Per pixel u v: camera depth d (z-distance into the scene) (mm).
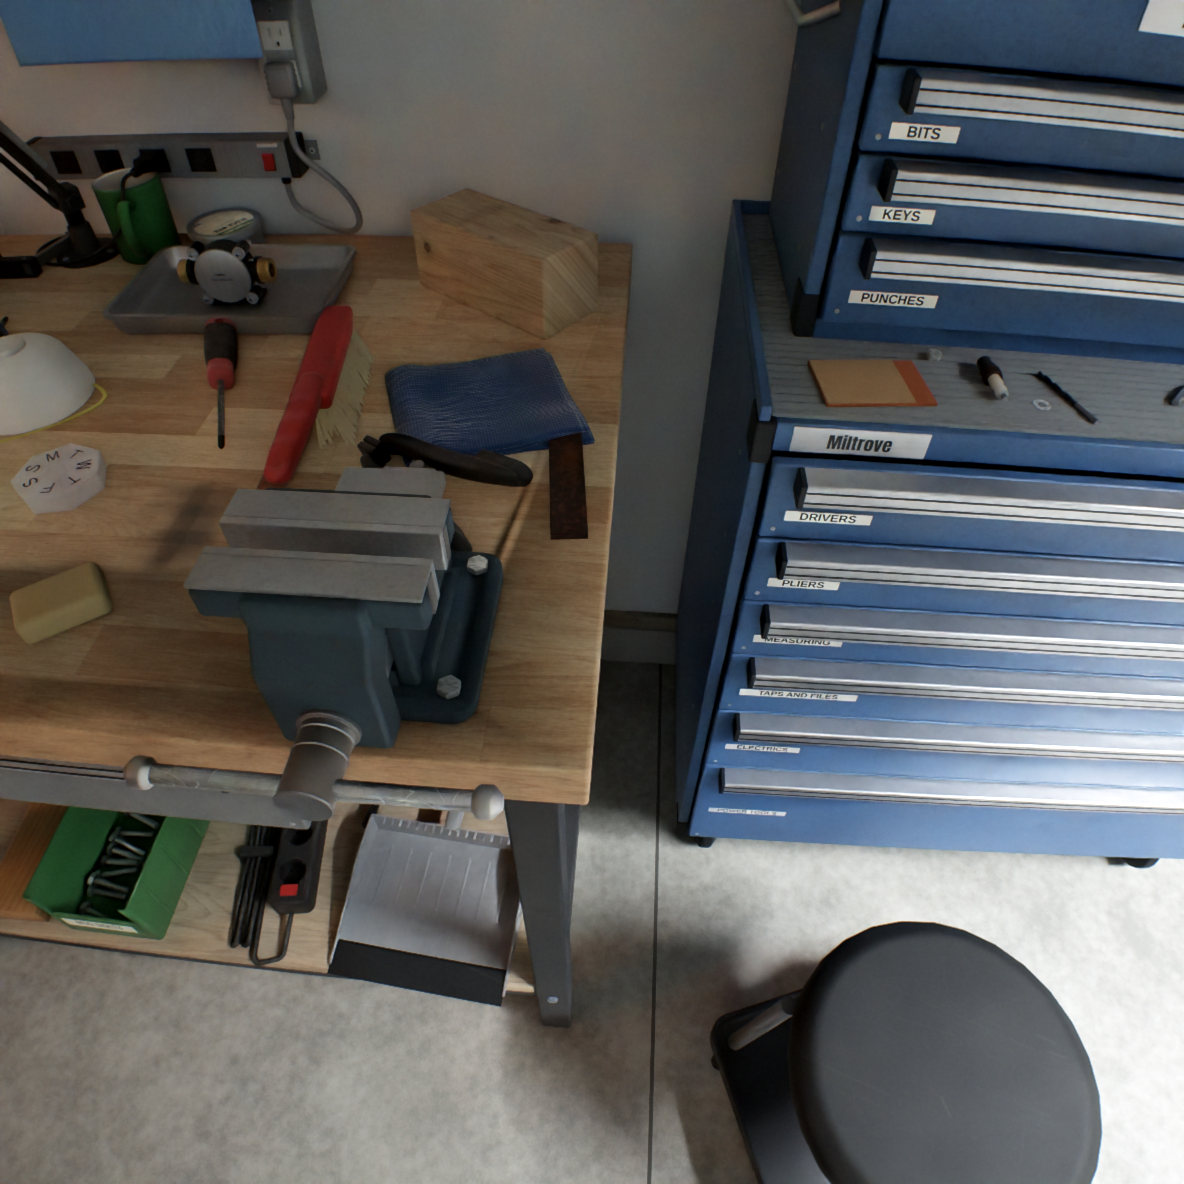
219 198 1002
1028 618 796
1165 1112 1094
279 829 1168
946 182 592
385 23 843
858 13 551
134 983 1212
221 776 418
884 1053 815
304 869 1113
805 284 707
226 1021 1179
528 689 528
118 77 894
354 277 927
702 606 1045
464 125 921
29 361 703
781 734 939
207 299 857
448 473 653
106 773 549
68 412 733
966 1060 808
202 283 845
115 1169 1038
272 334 837
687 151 927
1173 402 680
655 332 1110
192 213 1019
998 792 1032
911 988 860
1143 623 792
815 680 855
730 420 852
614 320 860
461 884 1114
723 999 1216
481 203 859
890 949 891
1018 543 719
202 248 831
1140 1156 1057
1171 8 510
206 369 790
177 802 636
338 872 1126
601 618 573
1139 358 729
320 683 415
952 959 882
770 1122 1035
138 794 631
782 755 1024
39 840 1105
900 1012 843
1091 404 679
